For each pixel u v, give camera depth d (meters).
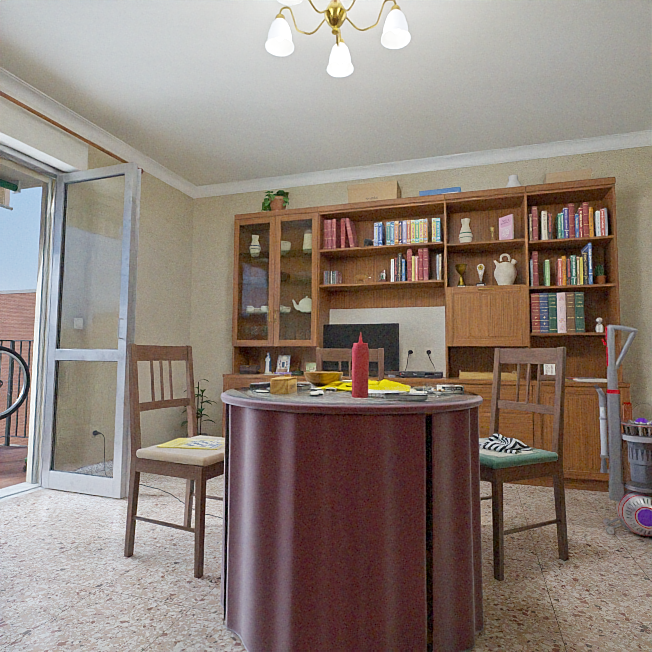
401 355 3.937
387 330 3.744
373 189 3.843
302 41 2.475
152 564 1.947
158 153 3.863
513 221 3.509
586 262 3.303
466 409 1.442
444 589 1.340
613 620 1.557
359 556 1.276
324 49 2.538
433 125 3.360
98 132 3.467
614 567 1.953
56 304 3.098
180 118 3.289
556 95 2.964
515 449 2.008
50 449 3.028
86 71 2.752
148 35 2.438
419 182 3.995
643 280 3.419
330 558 1.264
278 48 1.969
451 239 3.866
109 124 3.383
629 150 3.508
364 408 1.275
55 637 1.440
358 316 4.080
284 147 3.733
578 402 3.099
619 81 2.809
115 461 2.834
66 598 1.670
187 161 4.017
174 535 2.262
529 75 2.757
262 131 3.470
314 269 3.899
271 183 4.417
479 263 3.782
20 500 2.785
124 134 3.534
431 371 3.665
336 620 1.252
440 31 2.390
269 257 4.039
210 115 3.245
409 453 1.323
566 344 3.539
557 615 1.585
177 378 4.410
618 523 2.476
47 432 3.044
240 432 1.498
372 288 3.969
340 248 3.865
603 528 2.401
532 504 2.785
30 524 2.393
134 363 2.090
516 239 3.437
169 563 1.957
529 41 2.461
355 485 1.296
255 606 1.351
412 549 1.305
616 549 2.138
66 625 1.504
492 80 2.809
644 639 1.453
